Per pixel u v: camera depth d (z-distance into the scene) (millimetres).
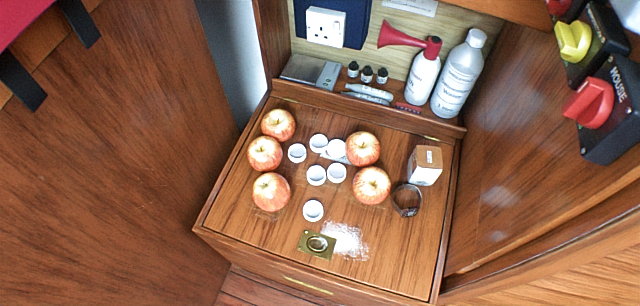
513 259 367
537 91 393
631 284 311
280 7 732
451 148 736
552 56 363
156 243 578
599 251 261
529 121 400
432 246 615
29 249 300
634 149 188
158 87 474
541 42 404
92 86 349
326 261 608
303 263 609
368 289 576
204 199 736
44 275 326
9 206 268
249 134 773
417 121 751
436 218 646
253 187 631
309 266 613
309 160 729
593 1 239
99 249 424
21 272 291
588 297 398
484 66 693
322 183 698
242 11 918
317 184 690
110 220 438
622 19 142
